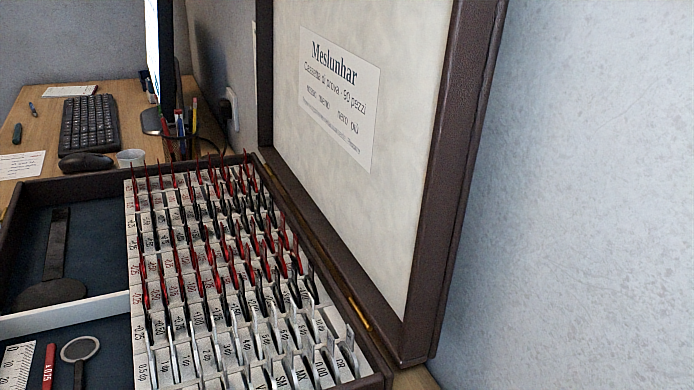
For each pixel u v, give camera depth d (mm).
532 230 288
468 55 264
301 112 577
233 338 407
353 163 454
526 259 297
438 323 359
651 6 203
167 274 481
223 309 446
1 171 1081
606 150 233
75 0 1598
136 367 379
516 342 318
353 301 432
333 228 525
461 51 262
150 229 549
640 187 220
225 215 582
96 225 594
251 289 465
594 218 246
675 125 201
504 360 333
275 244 534
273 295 460
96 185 644
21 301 466
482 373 360
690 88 193
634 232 226
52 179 620
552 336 286
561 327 279
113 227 592
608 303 246
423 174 343
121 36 1697
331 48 467
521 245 299
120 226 594
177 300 449
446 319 396
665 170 208
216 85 1347
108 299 449
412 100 344
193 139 1077
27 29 1583
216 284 482
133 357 389
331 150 502
